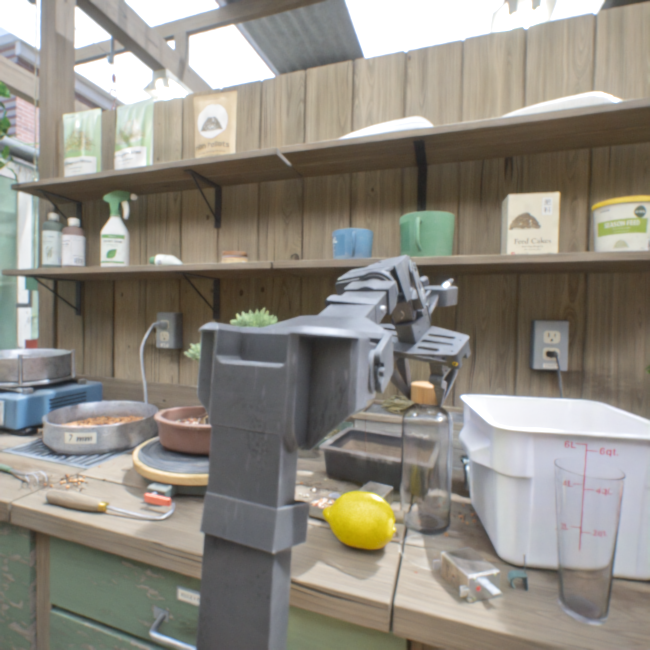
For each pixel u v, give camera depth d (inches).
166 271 43.37
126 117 49.60
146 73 113.14
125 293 56.42
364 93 44.35
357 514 20.83
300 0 79.55
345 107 45.12
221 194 50.57
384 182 43.75
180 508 25.85
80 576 25.09
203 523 7.74
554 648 15.46
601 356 37.19
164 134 53.69
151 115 48.70
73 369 47.65
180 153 52.85
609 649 15.25
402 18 89.89
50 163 60.16
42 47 60.41
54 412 40.19
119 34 72.83
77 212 58.93
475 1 85.48
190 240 52.41
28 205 97.12
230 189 50.34
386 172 43.66
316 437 7.89
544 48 38.36
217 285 50.88
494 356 40.23
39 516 25.13
